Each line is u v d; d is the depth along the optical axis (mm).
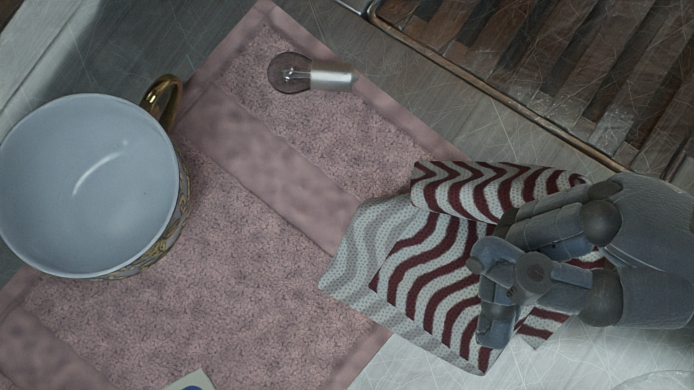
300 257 658
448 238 646
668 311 495
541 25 716
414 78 680
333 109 673
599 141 673
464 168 654
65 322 653
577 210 501
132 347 650
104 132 639
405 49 683
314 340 649
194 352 649
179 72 683
